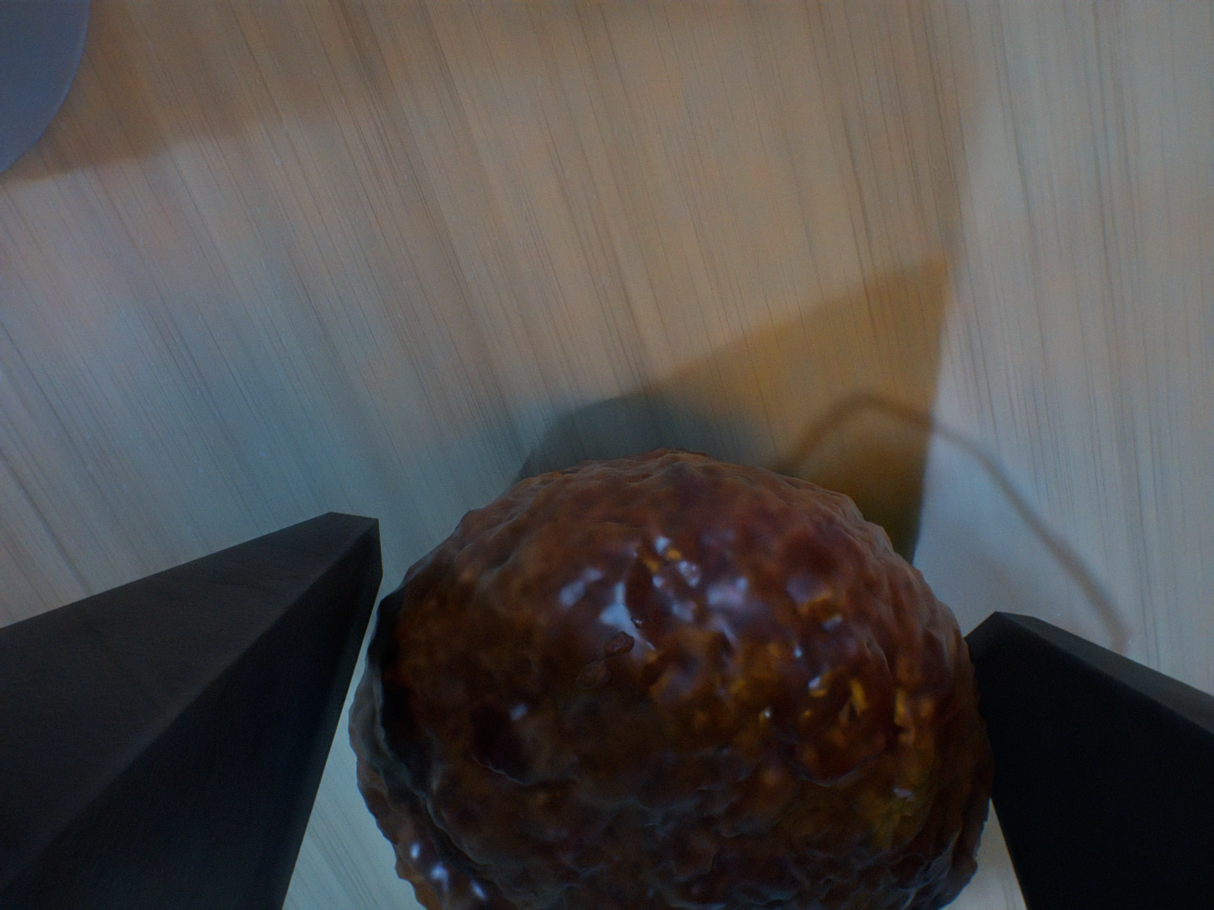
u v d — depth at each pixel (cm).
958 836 7.0
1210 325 8.9
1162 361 9.1
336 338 9.4
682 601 5.8
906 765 6.0
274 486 10.1
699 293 9.0
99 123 8.6
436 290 9.1
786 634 5.7
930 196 8.5
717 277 8.9
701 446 9.7
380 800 7.6
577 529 6.1
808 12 7.9
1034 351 9.1
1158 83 8.0
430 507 10.1
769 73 8.1
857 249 8.7
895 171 8.4
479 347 9.3
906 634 6.0
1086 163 8.3
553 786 6.1
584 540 6.1
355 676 11.1
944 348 9.1
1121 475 9.6
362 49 8.2
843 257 8.8
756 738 5.8
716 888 6.3
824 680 5.5
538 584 6.0
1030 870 7.1
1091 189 8.4
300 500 10.2
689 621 5.7
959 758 6.8
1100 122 8.2
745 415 9.5
